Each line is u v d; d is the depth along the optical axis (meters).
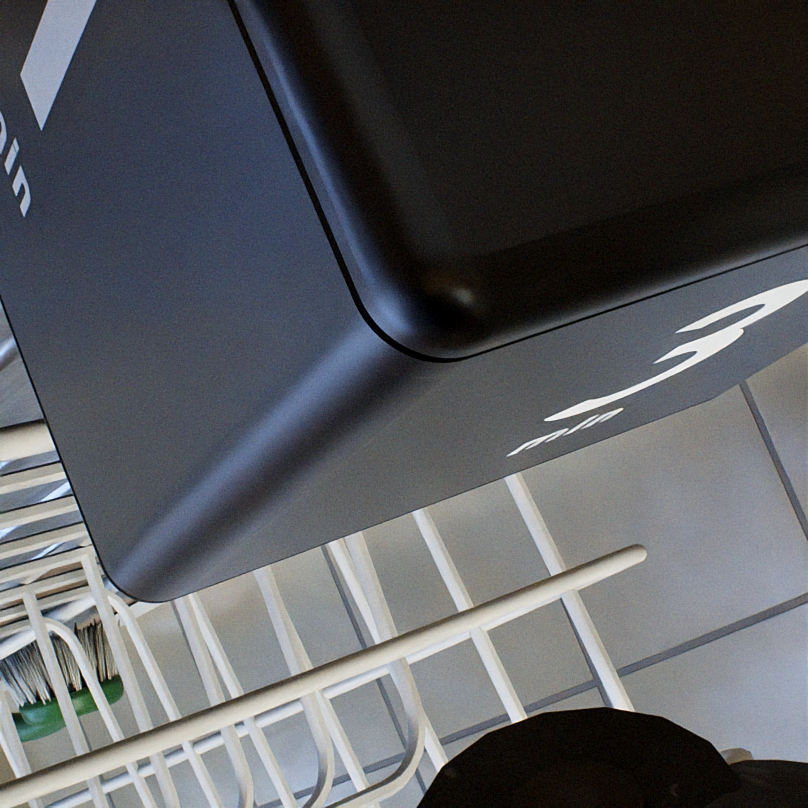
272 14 0.087
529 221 0.086
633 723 0.065
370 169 0.085
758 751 0.550
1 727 0.552
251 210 0.095
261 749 0.466
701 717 0.563
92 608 0.690
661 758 0.063
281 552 0.141
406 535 0.640
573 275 0.087
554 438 0.142
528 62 0.089
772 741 0.546
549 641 0.602
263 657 0.706
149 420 0.120
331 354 0.092
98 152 0.113
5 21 0.123
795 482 0.525
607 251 0.088
